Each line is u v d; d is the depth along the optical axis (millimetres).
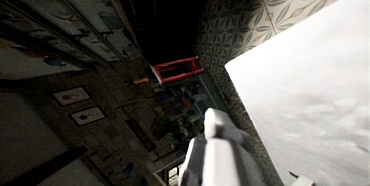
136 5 664
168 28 988
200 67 1465
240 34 709
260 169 1662
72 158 1270
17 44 732
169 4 739
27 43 738
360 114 100
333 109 115
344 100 104
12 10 524
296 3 433
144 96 1834
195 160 62
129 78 1755
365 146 110
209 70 1306
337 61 94
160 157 1841
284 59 127
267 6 514
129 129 1732
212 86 1376
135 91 1783
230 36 783
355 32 80
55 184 1115
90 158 1537
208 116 61
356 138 112
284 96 153
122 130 1696
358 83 91
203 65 1364
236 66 198
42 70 1279
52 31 711
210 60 1170
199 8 887
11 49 888
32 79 1347
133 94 1771
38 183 915
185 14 894
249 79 189
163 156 1876
